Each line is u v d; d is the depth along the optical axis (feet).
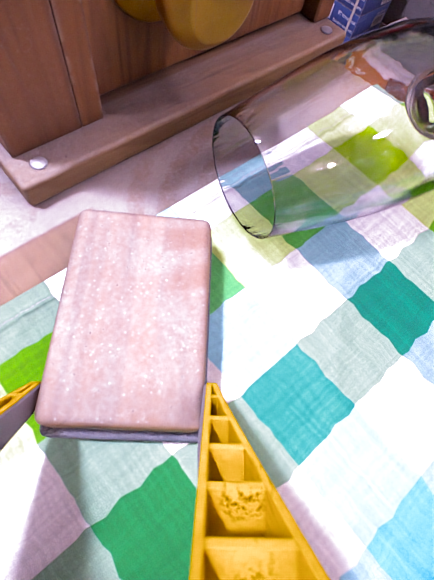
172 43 0.705
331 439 0.533
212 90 0.747
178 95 0.729
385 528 0.492
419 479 0.524
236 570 0.216
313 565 0.201
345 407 0.555
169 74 0.752
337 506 0.497
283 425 0.533
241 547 0.214
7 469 0.470
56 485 0.469
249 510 0.268
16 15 0.468
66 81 0.578
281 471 0.507
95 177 0.686
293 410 0.544
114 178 0.690
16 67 0.514
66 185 0.652
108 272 0.501
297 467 0.511
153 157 0.723
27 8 0.470
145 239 0.529
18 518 0.450
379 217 0.719
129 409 0.430
